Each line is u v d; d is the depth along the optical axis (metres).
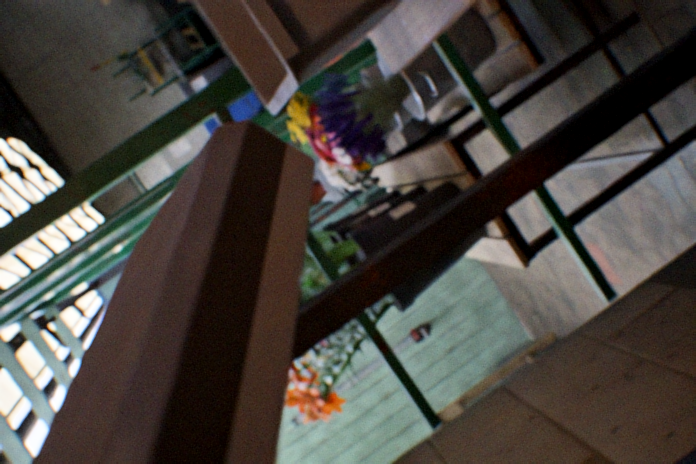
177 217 0.070
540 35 2.828
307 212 0.074
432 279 2.271
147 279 0.067
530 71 2.190
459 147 2.184
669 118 2.403
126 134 14.417
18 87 14.236
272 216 0.070
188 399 0.050
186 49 14.481
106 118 14.380
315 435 5.834
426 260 1.543
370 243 2.222
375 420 5.870
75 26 14.304
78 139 14.343
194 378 0.052
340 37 0.693
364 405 5.861
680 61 1.578
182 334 0.054
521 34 2.194
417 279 2.235
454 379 5.916
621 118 1.572
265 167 0.075
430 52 2.224
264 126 3.385
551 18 2.680
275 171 0.076
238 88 2.016
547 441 1.598
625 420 1.485
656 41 2.217
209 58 14.519
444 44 2.064
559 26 2.662
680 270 1.955
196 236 0.064
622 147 2.794
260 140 0.078
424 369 5.895
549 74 2.203
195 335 0.054
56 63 14.286
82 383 0.068
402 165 2.795
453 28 2.247
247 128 0.079
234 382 0.053
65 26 14.288
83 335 7.683
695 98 2.220
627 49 2.375
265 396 0.054
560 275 4.398
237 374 0.054
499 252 2.317
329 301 1.525
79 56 14.319
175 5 14.449
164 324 0.055
